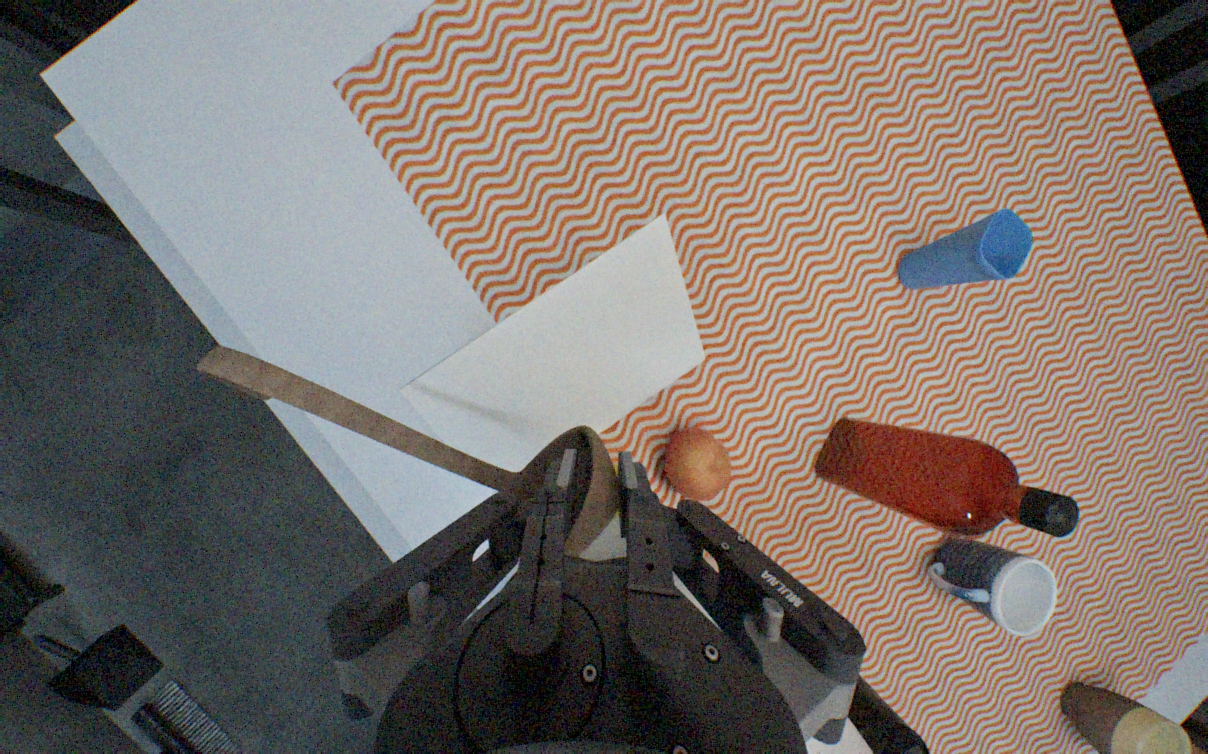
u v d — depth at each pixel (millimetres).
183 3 348
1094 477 503
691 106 408
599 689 59
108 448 1057
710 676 62
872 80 431
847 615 471
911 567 477
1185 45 893
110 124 347
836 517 460
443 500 404
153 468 1074
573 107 394
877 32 428
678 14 401
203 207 360
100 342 1039
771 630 75
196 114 354
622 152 403
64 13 696
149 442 1068
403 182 379
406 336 389
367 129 372
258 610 1131
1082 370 490
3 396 1019
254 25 355
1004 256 374
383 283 383
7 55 686
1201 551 533
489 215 390
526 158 391
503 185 390
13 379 1020
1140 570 522
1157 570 525
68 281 1021
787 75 419
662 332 305
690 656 65
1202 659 547
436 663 62
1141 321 496
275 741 1160
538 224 397
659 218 265
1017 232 362
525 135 390
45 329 1022
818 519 457
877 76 432
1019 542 495
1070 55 459
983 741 508
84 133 347
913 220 448
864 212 440
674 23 401
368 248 379
